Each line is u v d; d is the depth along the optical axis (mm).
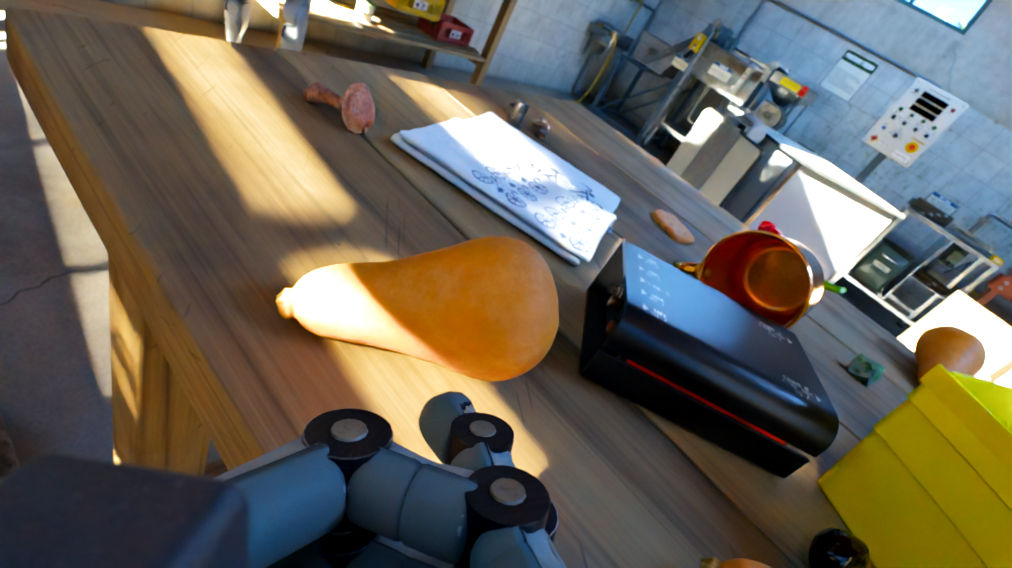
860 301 4061
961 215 3941
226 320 202
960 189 3912
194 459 563
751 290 475
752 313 328
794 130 4564
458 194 383
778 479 288
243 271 226
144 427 467
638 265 302
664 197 645
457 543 71
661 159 4722
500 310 201
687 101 4873
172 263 212
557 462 224
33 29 299
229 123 316
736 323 303
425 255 218
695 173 1451
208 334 194
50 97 261
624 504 222
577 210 422
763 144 1389
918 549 248
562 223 394
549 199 422
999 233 3813
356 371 212
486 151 439
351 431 81
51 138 276
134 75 309
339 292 200
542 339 211
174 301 199
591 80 5240
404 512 73
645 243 485
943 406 249
